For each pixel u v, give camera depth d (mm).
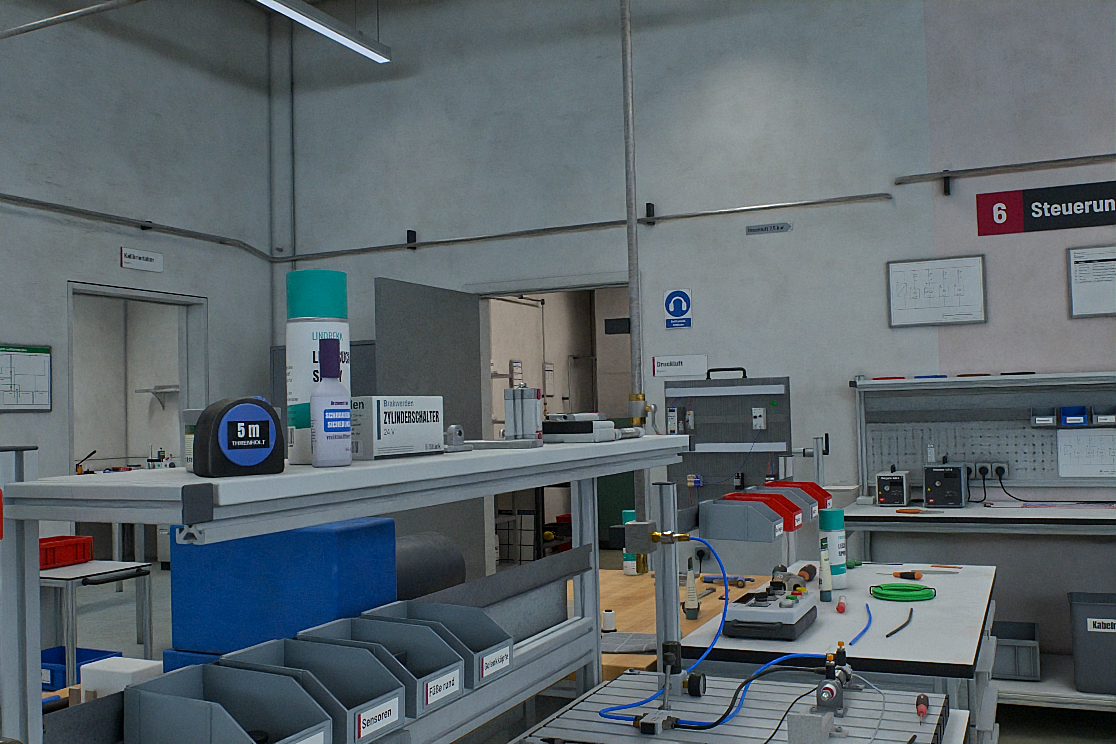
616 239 5700
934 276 5000
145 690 977
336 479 942
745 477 4983
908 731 1539
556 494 10468
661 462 1797
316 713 987
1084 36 4756
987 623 2571
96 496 812
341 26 5544
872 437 5087
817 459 4863
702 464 5080
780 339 5316
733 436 5019
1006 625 4684
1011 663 4330
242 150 6464
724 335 5438
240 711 1025
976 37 4952
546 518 10236
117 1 2658
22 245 5011
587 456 1466
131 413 10816
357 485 971
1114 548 4665
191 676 1031
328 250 6497
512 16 5994
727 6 5466
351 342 5864
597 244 5746
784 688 1794
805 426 5255
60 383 5182
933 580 2736
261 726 1014
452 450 1318
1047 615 4774
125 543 10708
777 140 5342
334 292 1082
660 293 5588
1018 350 4850
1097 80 4731
